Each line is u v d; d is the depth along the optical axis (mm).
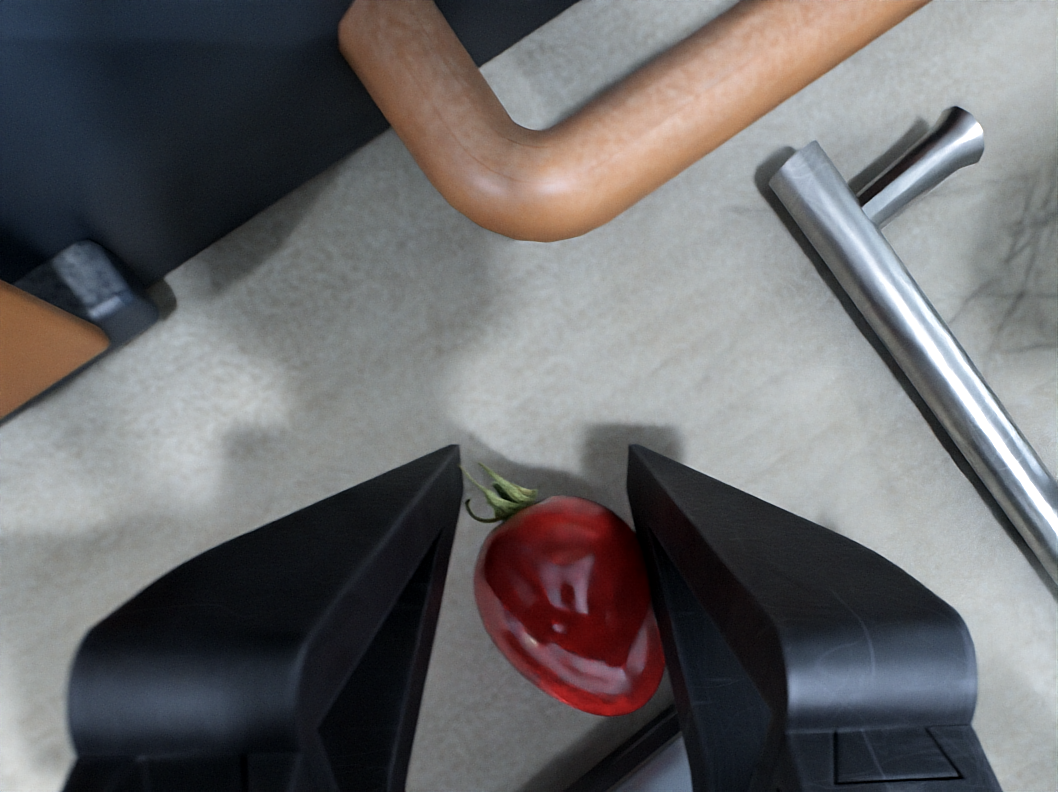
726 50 119
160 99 107
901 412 165
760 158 158
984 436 154
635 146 119
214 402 149
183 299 147
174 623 73
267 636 72
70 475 147
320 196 149
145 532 149
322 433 152
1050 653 174
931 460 167
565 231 124
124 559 149
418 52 114
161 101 107
